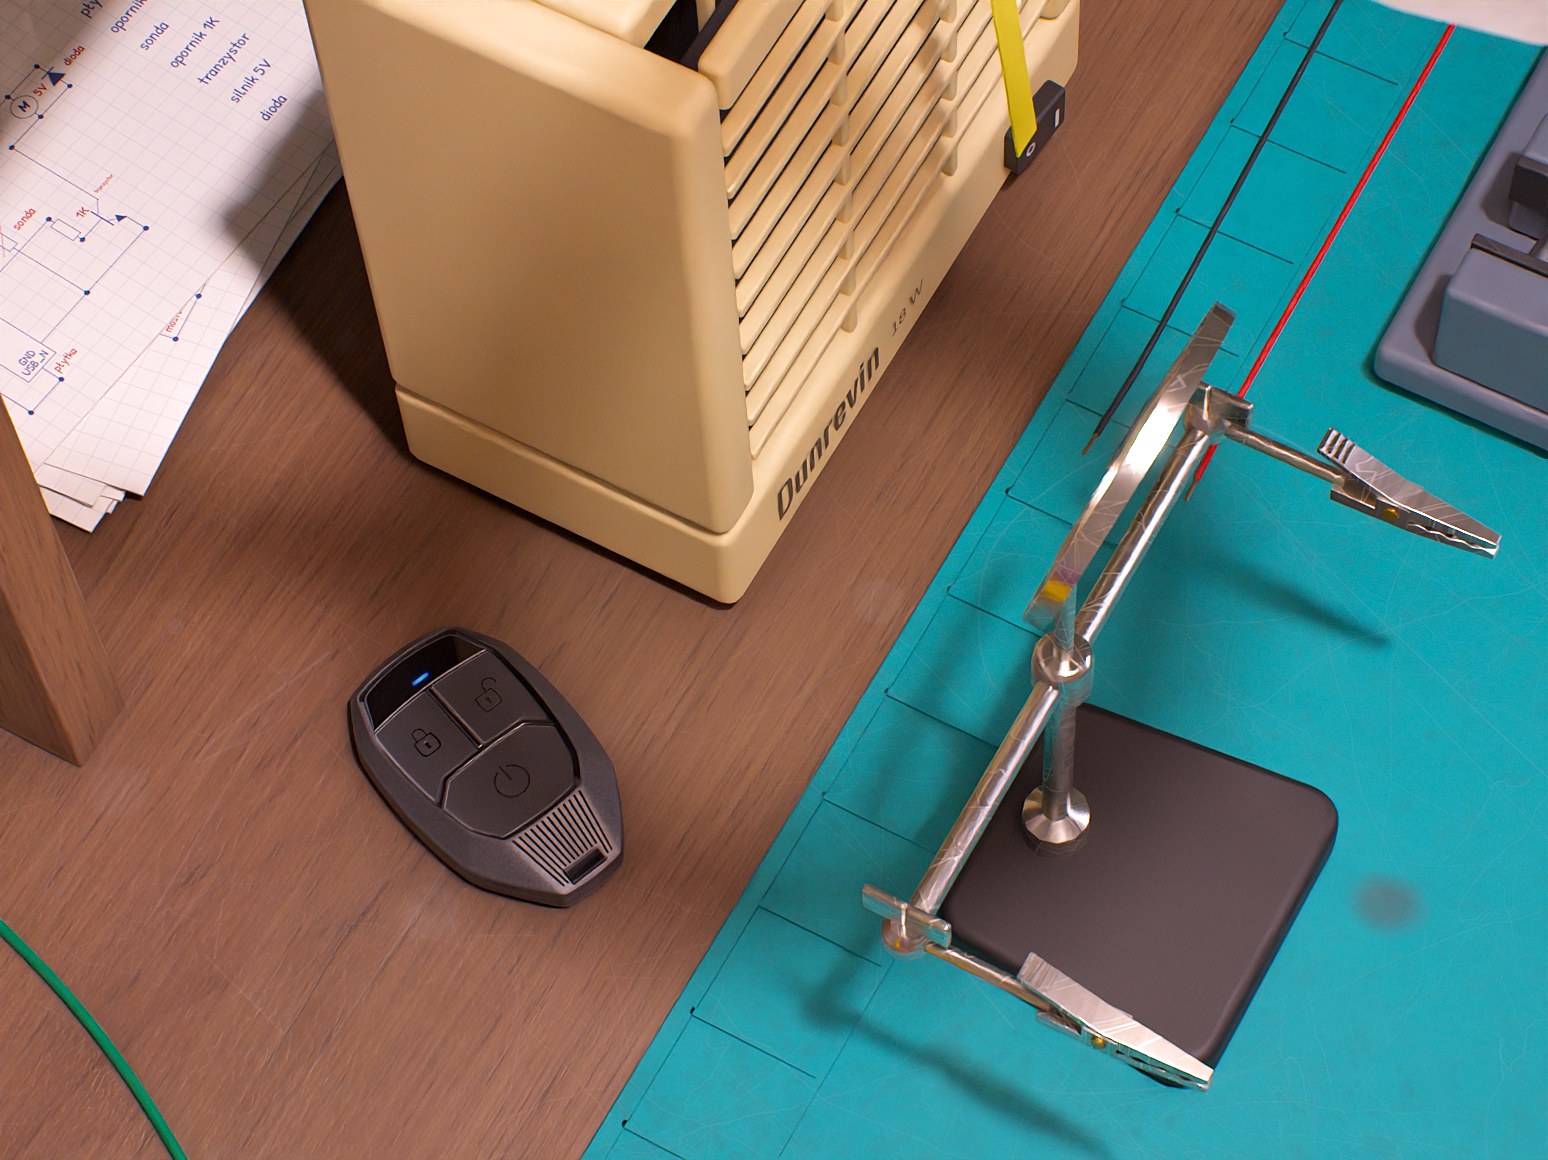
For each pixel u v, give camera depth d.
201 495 0.891
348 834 0.849
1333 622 0.861
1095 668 0.858
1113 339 0.898
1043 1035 0.818
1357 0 0.941
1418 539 0.870
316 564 0.881
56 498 0.889
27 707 0.843
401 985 0.832
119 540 0.886
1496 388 0.867
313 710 0.864
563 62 0.716
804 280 0.818
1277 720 0.850
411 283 0.813
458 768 0.843
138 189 0.924
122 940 0.839
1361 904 0.829
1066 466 0.883
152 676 0.869
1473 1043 0.813
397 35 0.732
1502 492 0.875
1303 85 0.930
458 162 0.760
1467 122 0.923
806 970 0.827
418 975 0.833
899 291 0.873
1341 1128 0.806
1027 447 0.886
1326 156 0.920
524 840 0.833
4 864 0.849
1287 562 0.869
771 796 0.849
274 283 0.918
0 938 0.841
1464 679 0.853
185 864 0.847
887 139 0.843
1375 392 0.889
